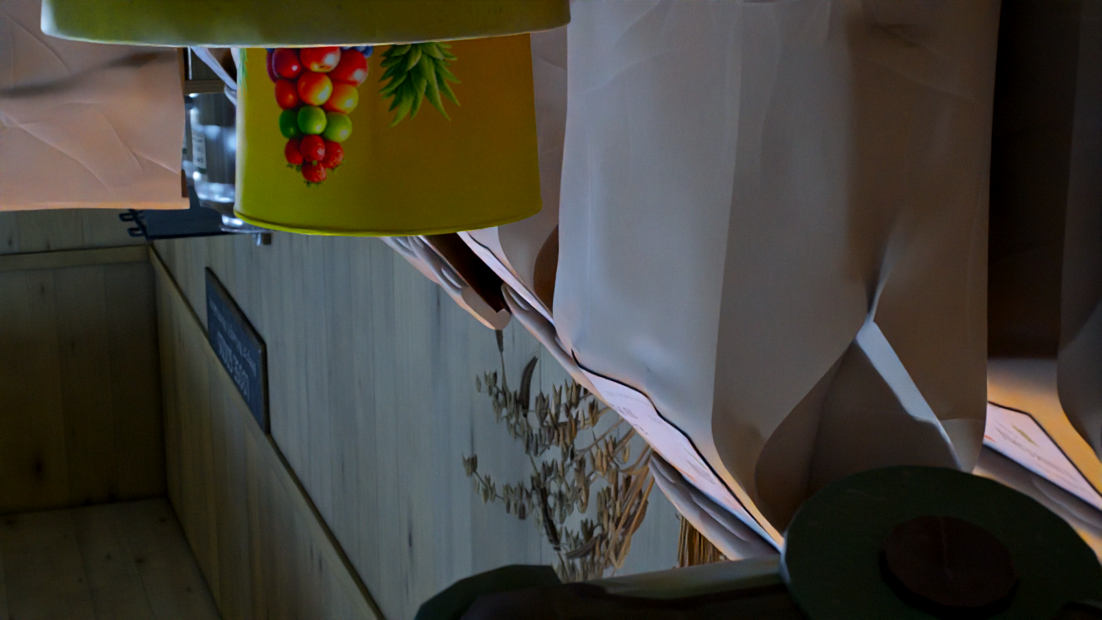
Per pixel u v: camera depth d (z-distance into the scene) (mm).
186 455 6671
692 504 616
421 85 406
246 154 427
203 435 6111
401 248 1571
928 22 478
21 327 7120
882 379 513
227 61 1766
